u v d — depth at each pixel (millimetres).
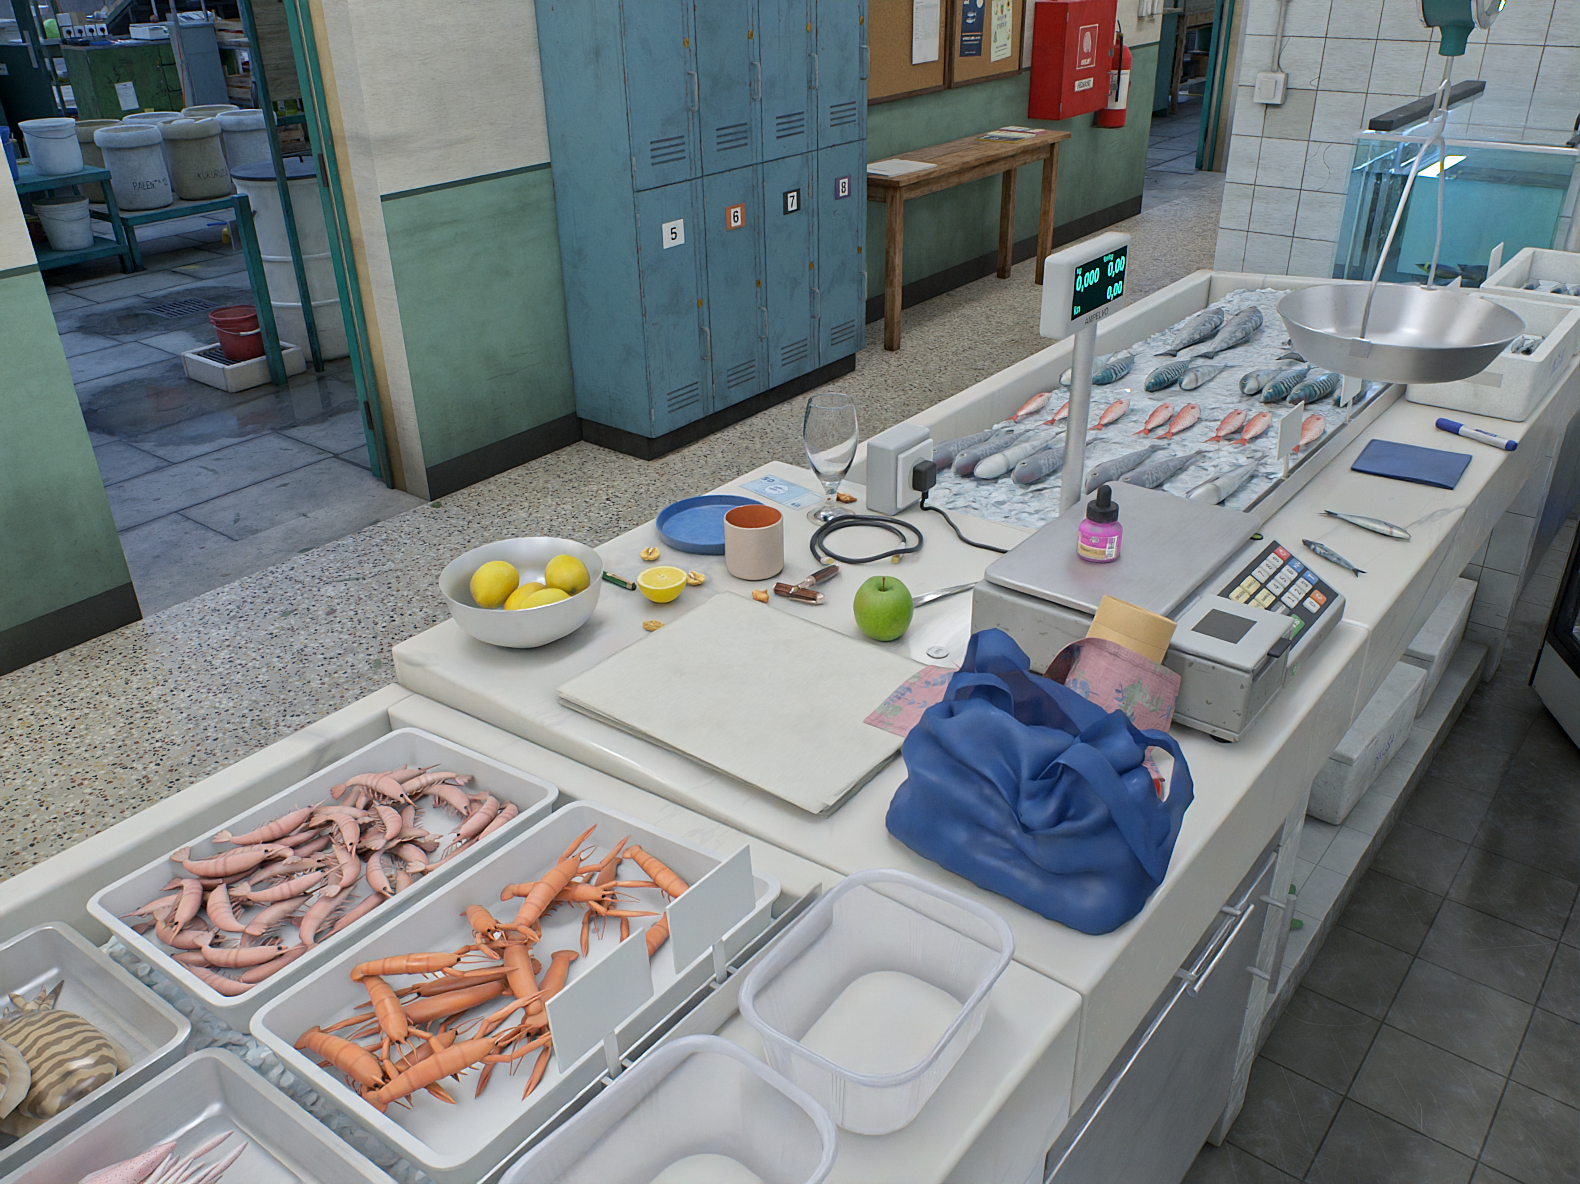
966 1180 951
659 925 1158
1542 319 2424
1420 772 2787
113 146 7040
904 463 1854
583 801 1299
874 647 1530
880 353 5629
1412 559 1737
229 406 5186
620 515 4168
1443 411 2233
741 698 1437
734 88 4314
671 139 4150
